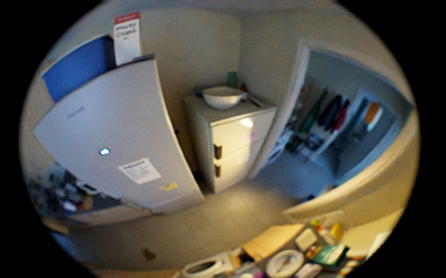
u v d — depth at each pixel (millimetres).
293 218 1065
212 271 359
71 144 170
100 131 238
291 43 407
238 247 898
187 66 738
